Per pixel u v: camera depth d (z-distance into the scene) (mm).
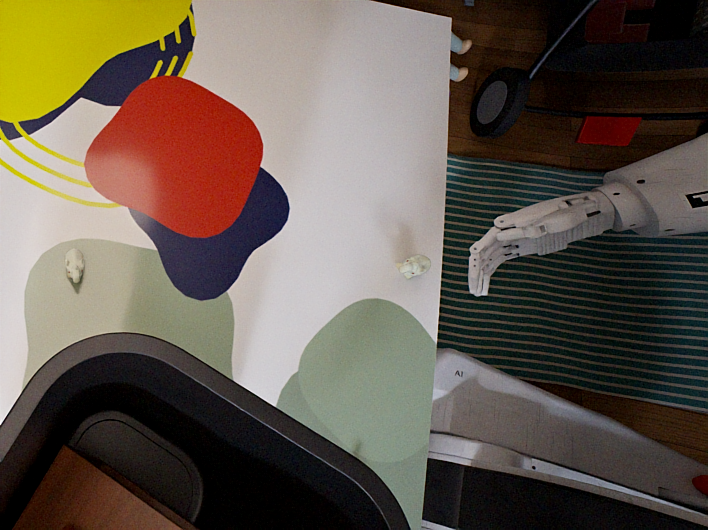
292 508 444
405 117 802
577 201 604
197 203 771
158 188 778
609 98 1599
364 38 837
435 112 804
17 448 356
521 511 816
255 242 756
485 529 854
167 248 755
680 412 1381
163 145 795
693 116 1466
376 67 824
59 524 518
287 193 774
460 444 936
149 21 848
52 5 857
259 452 424
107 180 782
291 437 328
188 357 340
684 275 1450
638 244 1476
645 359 1400
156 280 743
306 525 422
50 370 339
